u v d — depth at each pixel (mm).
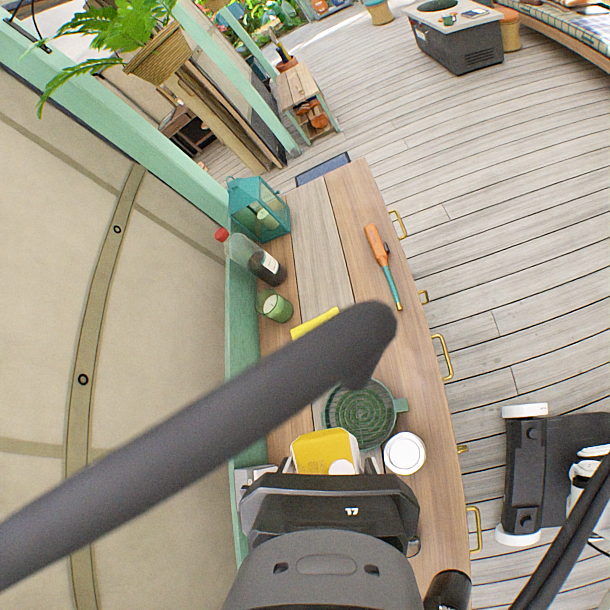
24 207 509
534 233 1185
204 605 535
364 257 713
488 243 1318
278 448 648
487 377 1125
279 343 758
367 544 92
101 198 726
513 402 1021
